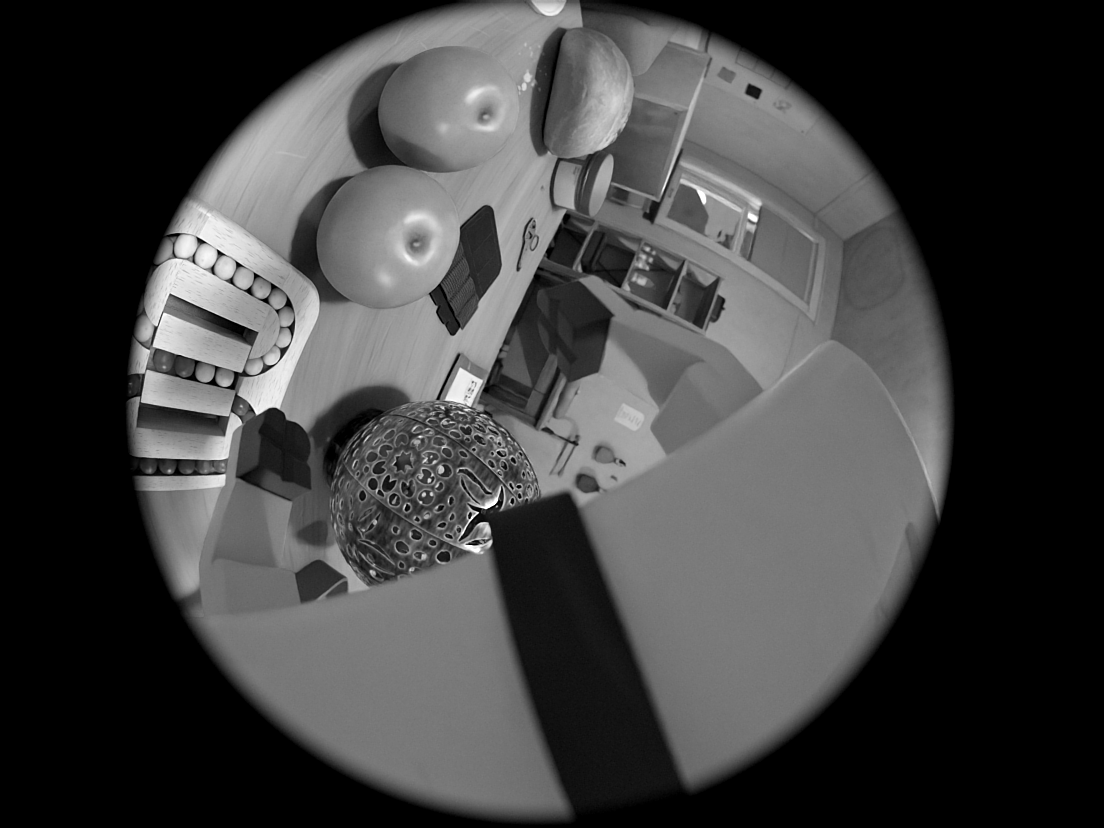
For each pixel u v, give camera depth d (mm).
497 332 373
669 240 1837
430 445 135
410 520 114
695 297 1854
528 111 155
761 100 747
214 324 57
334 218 70
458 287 225
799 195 1384
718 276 1510
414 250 91
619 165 708
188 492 56
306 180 65
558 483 2200
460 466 134
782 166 1235
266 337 77
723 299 1554
